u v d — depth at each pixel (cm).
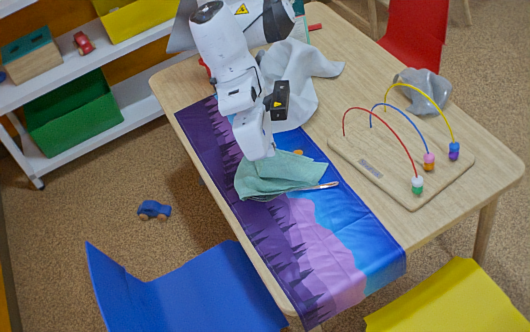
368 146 116.8
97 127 207.2
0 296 161.6
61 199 203.2
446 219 101.5
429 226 101.3
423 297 112.9
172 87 149.5
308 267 100.8
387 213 105.5
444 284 113.7
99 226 189.4
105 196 199.2
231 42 92.7
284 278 100.3
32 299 172.5
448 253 153.1
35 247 188.6
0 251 180.5
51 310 168.0
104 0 202.4
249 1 99.0
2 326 151.3
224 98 95.4
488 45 213.3
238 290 124.2
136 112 214.3
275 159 109.2
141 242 180.4
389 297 147.8
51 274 178.5
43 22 202.0
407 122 119.2
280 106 96.4
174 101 144.9
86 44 189.1
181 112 140.8
